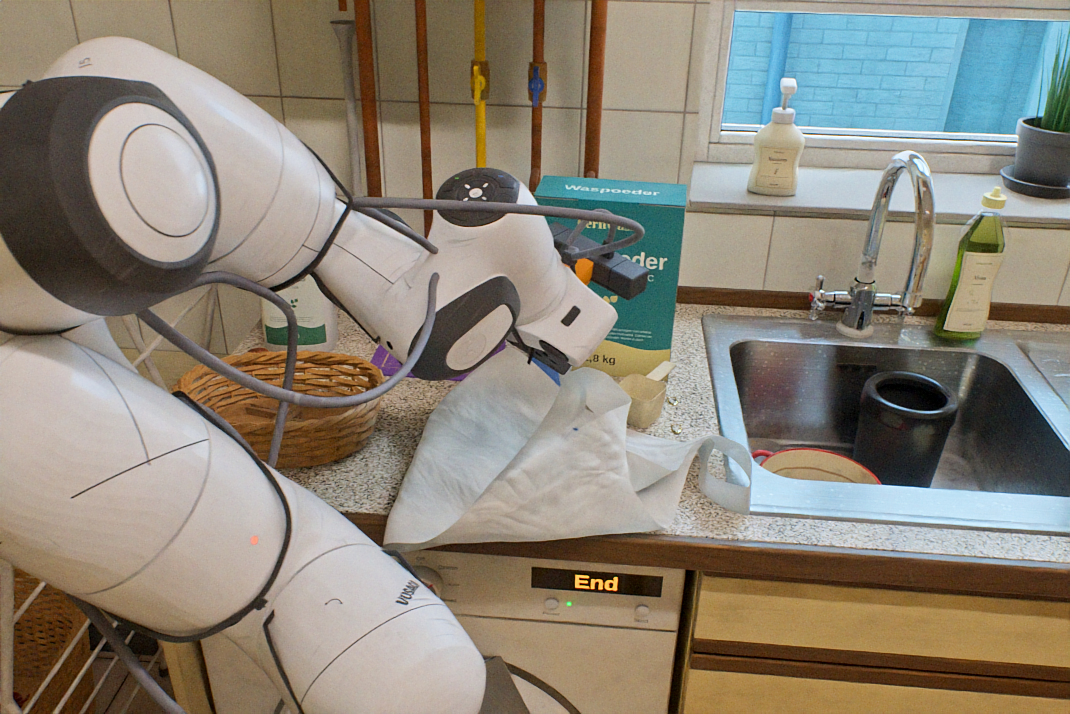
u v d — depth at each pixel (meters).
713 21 1.451
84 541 0.418
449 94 1.344
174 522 0.444
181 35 1.338
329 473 1.046
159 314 1.570
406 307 0.743
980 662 1.019
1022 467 1.221
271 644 0.567
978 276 1.303
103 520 0.418
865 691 1.057
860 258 1.410
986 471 1.321
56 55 1.368
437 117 1.362
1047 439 1.168
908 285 1.125
